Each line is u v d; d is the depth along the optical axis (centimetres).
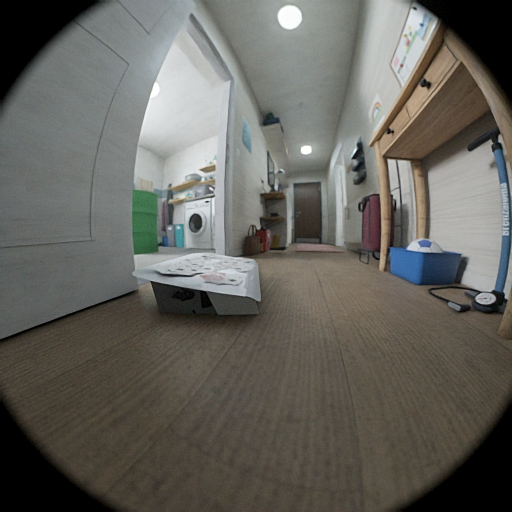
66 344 12.2
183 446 6.3
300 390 13.2
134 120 31.6
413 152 45.6
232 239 123.8
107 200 30.2
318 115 191.6
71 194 19.9
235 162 123.1
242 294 29.6
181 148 286.5
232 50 84.0
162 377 13.8
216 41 59.2
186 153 288.2
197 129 229.4
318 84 128.4
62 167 16.0
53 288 16.5
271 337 24.2
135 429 6.3
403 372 11.6
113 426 5.5
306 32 58.6
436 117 21.0
